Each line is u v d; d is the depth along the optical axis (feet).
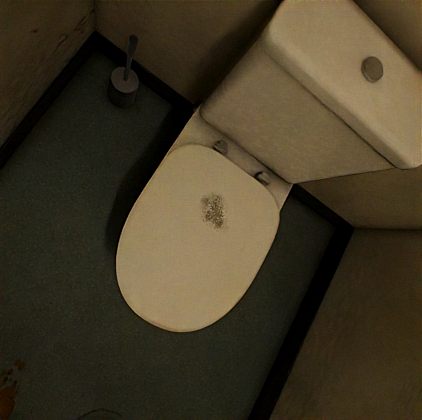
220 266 2.525
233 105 2.220
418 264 3.391
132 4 2.759
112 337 3.645
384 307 3.442
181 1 2.434
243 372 4.172
